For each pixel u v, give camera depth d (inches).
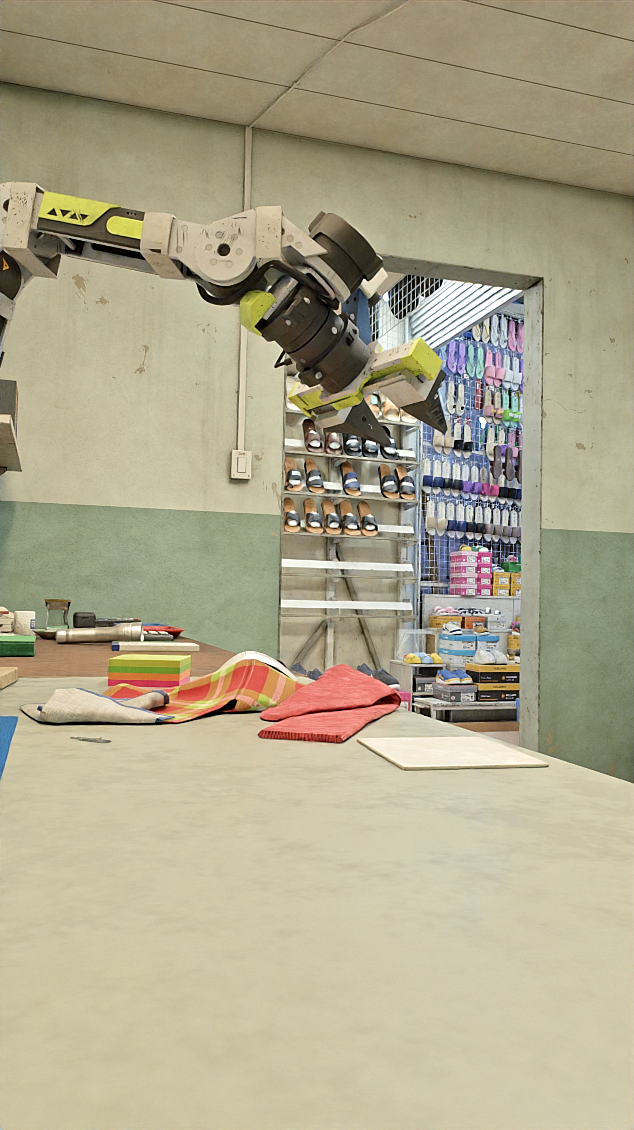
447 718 219.81
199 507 106.70
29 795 16.09
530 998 8.22
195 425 106.92
